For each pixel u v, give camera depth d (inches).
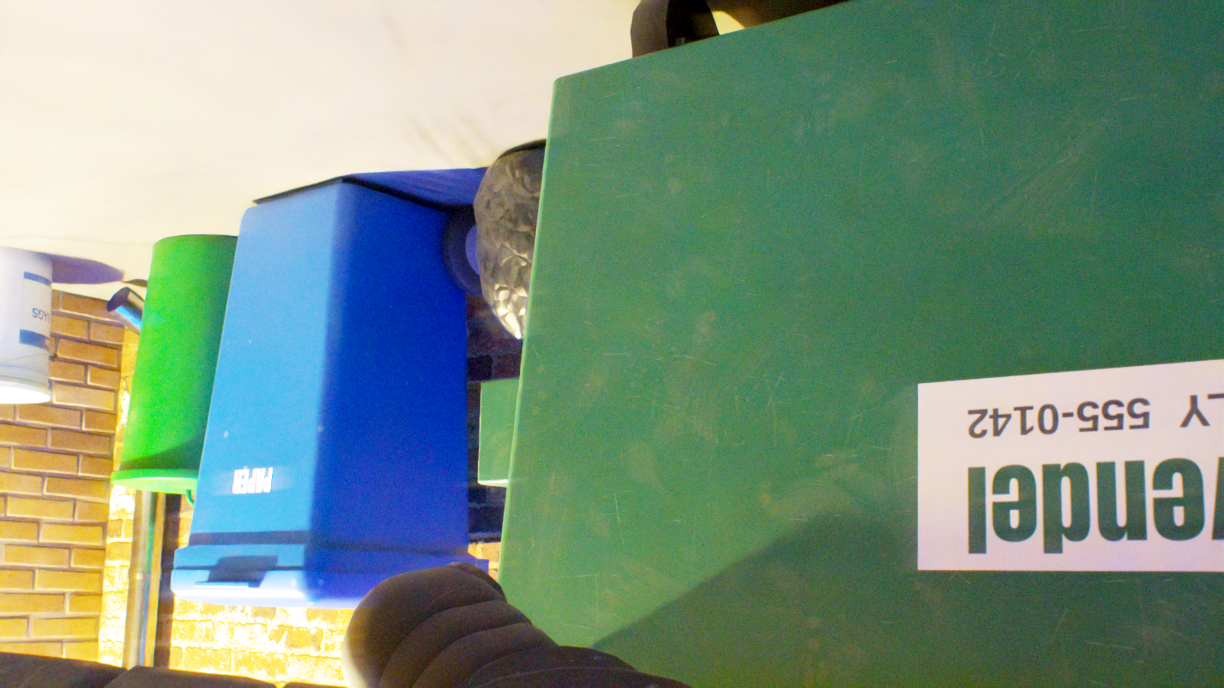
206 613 146.70
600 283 69.95
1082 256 55.22
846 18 64.43
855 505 58.85
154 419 127.47
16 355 136.38
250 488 109.47
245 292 116.09
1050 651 52.67
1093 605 52.08
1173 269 52.96
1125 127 55.29
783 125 65.28
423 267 115.93
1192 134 53.63
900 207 60.61
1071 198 56.01
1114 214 54.80
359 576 104.86
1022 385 55.51
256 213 117.71
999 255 57.35
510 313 103.63
